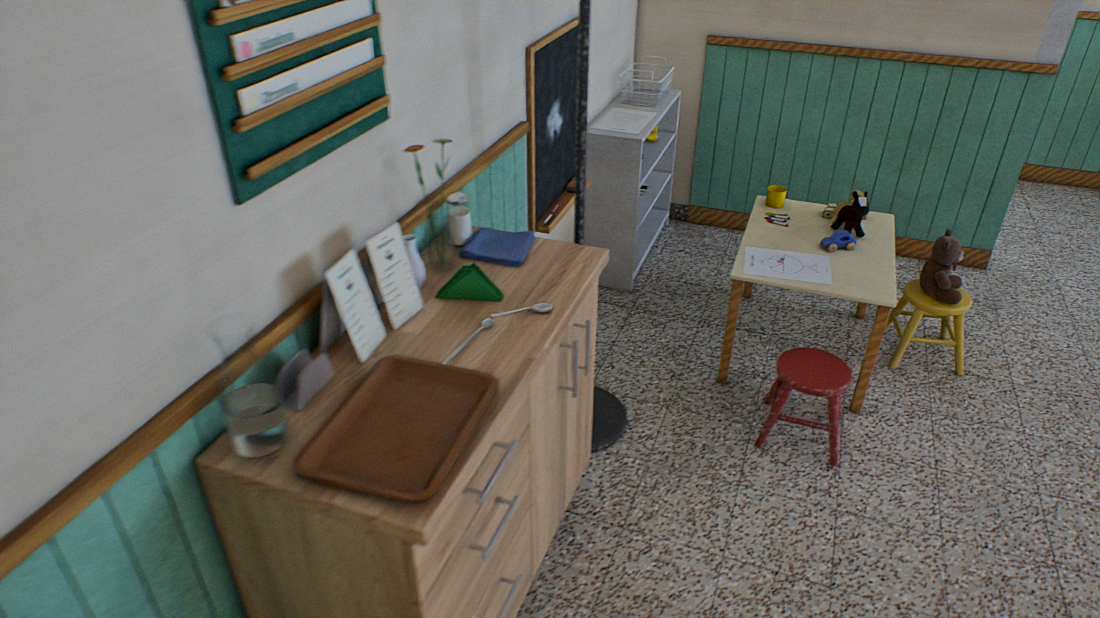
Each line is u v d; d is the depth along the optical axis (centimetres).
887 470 246.9
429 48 182.8
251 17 124.1
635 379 287.1
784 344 307.1
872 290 250.7
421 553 124.1
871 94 339.3
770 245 277.5
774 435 260.9
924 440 259.1
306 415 140.0
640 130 311.3
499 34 218.7
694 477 243.8
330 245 159.7
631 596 205.8
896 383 285.8
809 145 360.2
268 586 143.9
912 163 348.0
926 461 250.5
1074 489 240.1
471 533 145.3
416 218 187.1
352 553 127.5
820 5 329.5
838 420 243.9
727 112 365.9
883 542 221.9
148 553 125.4
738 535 223.8
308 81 139.1
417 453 131.2
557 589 207.6
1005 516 230.5
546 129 267.3
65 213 101.0
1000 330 316.7
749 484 241.3
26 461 102.6
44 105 95.5
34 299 99.2
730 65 354.3
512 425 156.5
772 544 221.0
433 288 178.8
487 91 218.5
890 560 216.4
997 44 313.8
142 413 120.1
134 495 120.1
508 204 247.1
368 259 159.2
